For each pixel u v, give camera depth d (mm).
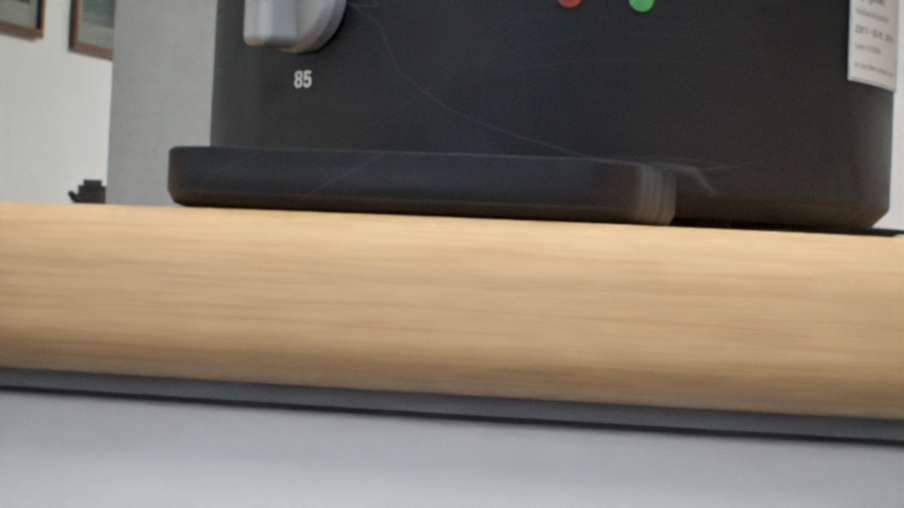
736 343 451
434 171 476
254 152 484
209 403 496
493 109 568
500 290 460
